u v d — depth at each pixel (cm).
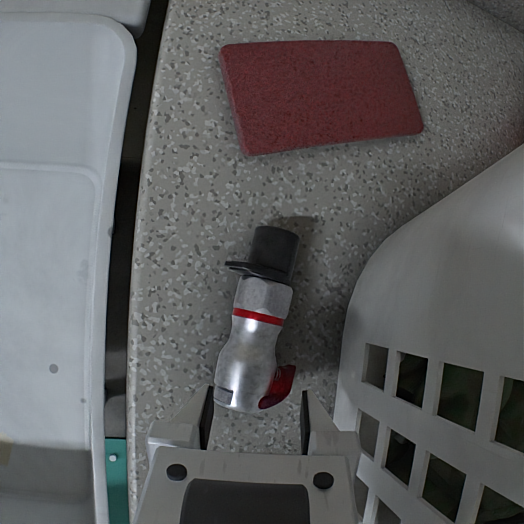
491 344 12.2
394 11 28.8
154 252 22.9
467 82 30.8
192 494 9.6
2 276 48.7
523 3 29.4
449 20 30.8
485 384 12.2
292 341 25.2
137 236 22.9
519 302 11.2
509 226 12.3
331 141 25.5
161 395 22.8
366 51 26.6
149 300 22.8
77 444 50.8
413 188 28.3
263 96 24.2
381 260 23.8
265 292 21.8
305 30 26.3
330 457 12.8
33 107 35.0
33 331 49.8
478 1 31.2
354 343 23.8
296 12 26.1
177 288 23.3
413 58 29.0
